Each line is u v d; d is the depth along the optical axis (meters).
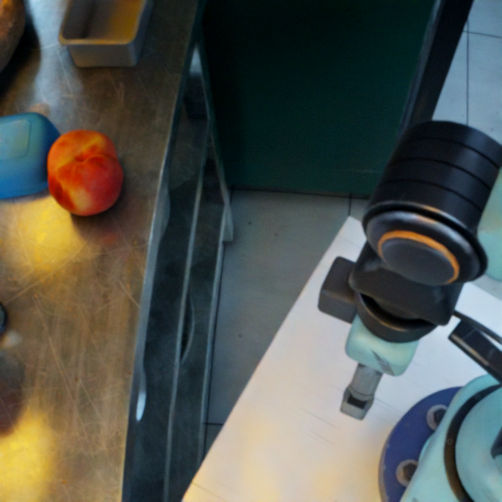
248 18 1.065
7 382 0.681
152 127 0.749
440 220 0.224
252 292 1.655
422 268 0.240
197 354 1.384
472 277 0.247
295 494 0.684
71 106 0.736
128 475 0.711
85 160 0.652
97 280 0.713
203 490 0.669
